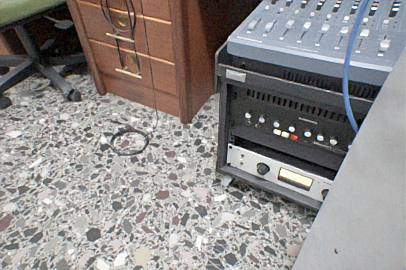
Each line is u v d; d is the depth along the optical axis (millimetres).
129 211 901
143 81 1161
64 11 1667
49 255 814
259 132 754
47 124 1201
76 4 1075
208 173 999
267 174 842
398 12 645
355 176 343
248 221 867
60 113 1250
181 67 998
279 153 817
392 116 279
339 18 646
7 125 1201
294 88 588
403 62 264
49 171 1024
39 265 798
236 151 845
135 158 1056
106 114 1240
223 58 664
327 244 428
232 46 605
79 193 954
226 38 1262
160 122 1196
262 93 673
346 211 369
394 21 618
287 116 680
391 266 304
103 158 1060
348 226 368
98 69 1261
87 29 1132
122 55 1126
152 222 872
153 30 975
